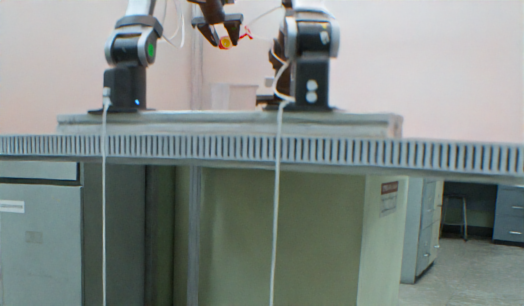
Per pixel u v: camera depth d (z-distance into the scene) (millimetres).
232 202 2389
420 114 1921
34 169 2129
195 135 1156
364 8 1942
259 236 2361
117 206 2230
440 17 1824
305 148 1051
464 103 1843
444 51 1841
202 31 1772
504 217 5956
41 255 2183
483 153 904
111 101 1292
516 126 1775
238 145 1116
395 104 1956
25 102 1634
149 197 2371
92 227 2124
